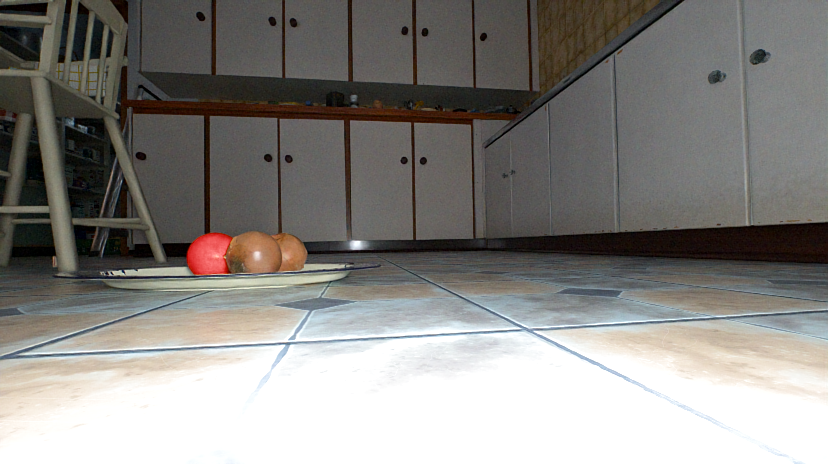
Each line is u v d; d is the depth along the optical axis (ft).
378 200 8.726
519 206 7.098
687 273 2.002
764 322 0.799
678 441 0.334
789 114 2.635
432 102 10.451
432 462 0.311
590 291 1.357
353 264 2.083
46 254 11.953
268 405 0.428
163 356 0.626
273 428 0.373
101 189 15.061
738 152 3.004
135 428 0.375
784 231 2.816
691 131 3.430
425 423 0.379
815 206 2.492
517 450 0.326
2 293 1.576
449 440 0.345
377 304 1.146
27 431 0.369
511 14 9.664
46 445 0.342
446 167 9.004
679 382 0.473
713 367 0.526
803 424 0.357
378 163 8.743
